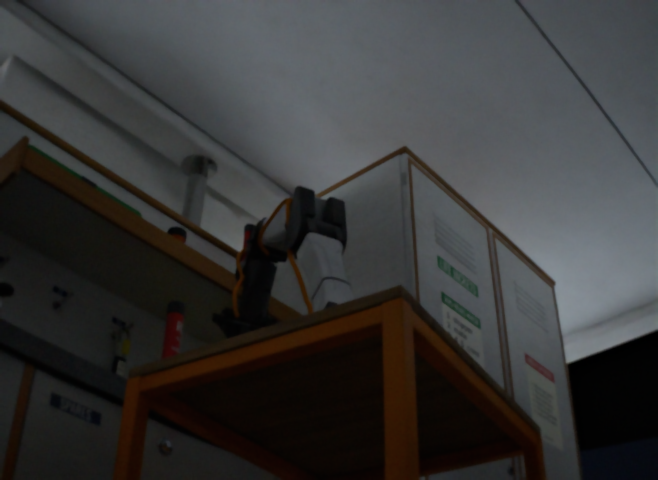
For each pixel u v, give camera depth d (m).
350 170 2.538
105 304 1.833
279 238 1.515
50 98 2.192
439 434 1.123
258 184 2.538
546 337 2.452
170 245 1.735
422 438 1.135
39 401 1.002
